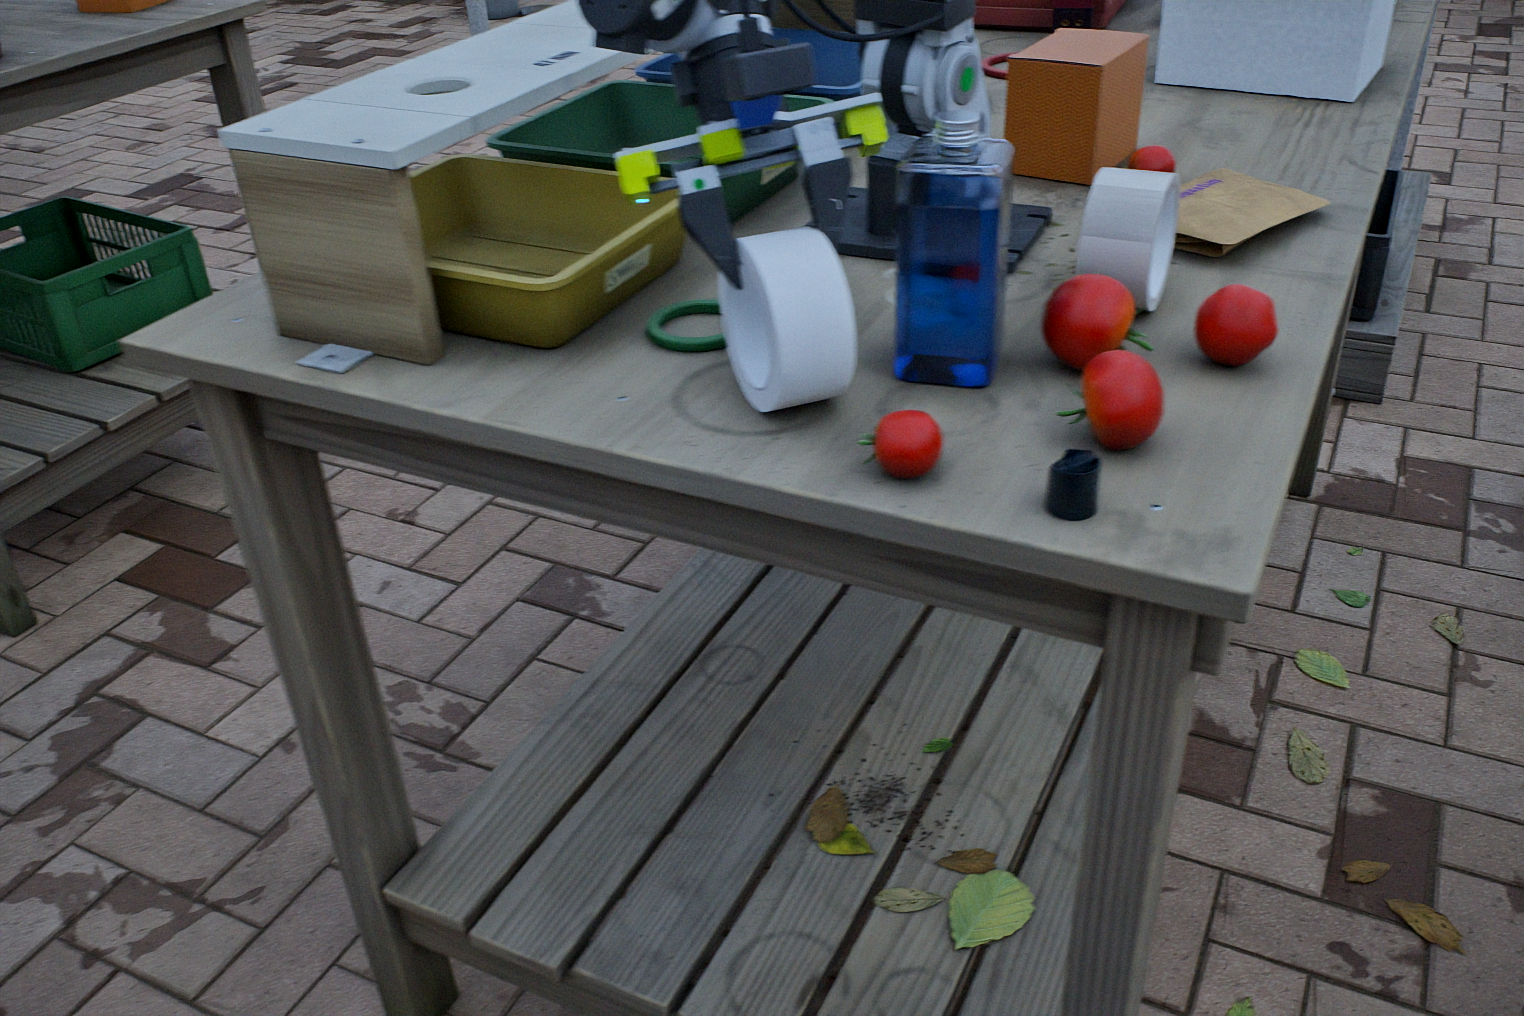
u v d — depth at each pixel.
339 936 1.515
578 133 1.247
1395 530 2.119
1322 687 1.804
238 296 1.020
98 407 2.143
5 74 1.809
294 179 0.865
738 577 1.671
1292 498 2.217
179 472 2.457
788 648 1.544
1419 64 3.335
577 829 1.313
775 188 1.155
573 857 1.282
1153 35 1.601
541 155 1.124
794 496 0.740
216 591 2.119
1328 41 1.307
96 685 1.929
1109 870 0.809
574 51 1.020
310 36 5.654
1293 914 1.480
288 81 5.004
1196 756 1.701
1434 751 1.690
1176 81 1.402
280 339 0.947
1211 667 0.722
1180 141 1.243
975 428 0.789
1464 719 1.737
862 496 0.730
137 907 1.565
